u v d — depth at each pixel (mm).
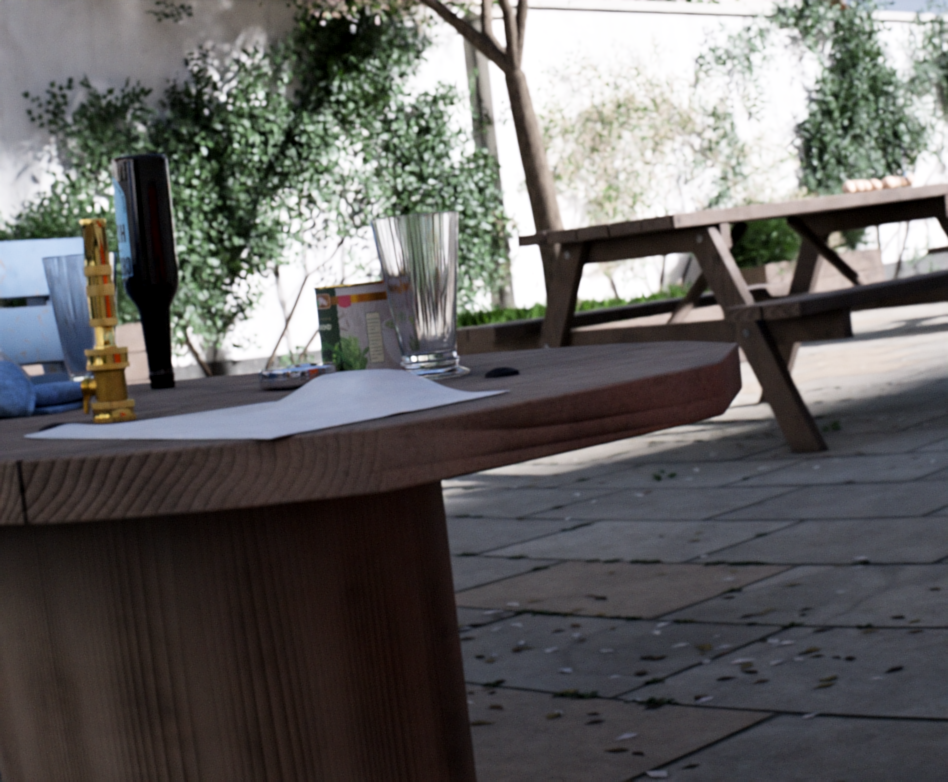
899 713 2051
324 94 10107
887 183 5930
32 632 1232
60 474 970
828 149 13470
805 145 13373
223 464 988
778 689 2284
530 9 11591
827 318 4924
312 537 1232
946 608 2611
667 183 12236
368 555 1264
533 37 11562
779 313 4808
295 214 9767
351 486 999
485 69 11080
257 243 9562
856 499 3905
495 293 10723
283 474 993
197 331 9107
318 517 1239
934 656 2314
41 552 1230
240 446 992
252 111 9753
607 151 11750
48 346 3086
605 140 11682
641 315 6181
